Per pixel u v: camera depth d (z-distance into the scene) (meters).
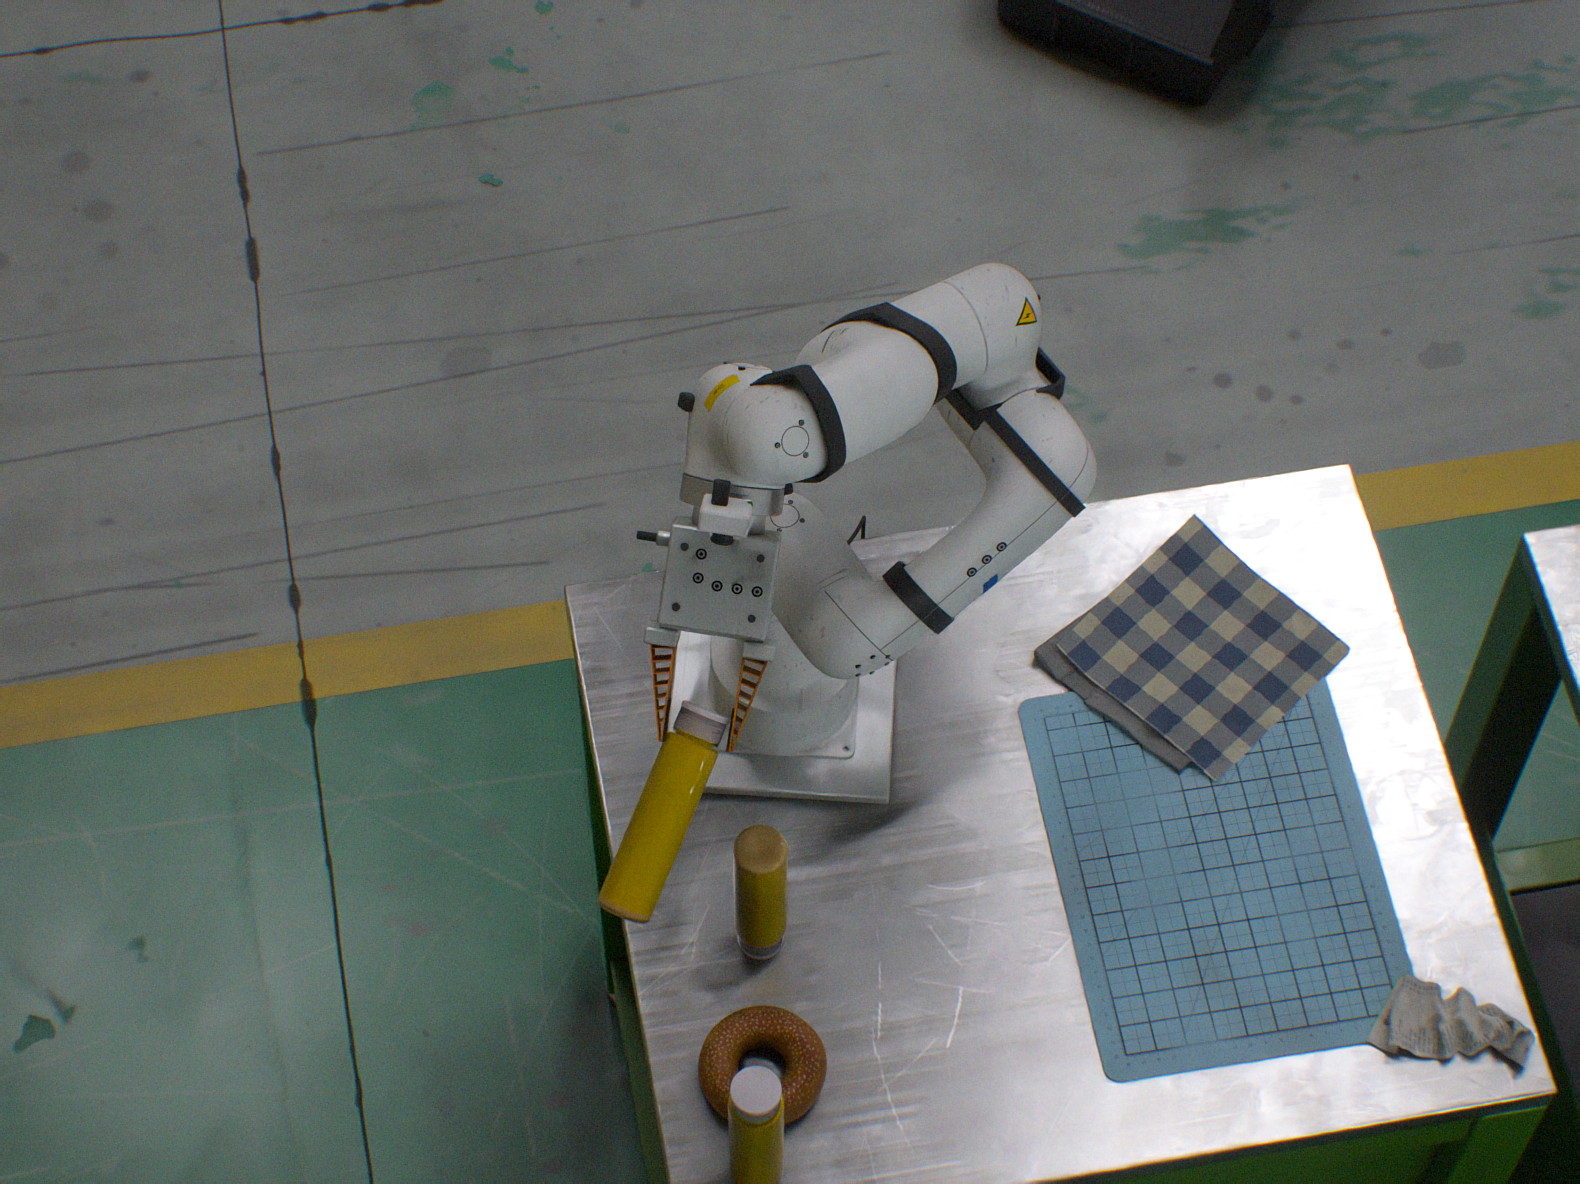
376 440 3.912
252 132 4.154
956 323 2.436
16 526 3.850
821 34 4.237
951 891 2.717
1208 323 4.000
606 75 4.202
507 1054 3.505
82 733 3.706
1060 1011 2.661
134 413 3.933
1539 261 4.049
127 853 3.629
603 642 2.840
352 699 3.730
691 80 4.198
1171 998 2.665
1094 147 4.141
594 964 3.560
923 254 4.055
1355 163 4.128
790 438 2.336
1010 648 2.837
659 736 2.442
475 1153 3.448
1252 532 2.898
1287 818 2.749
